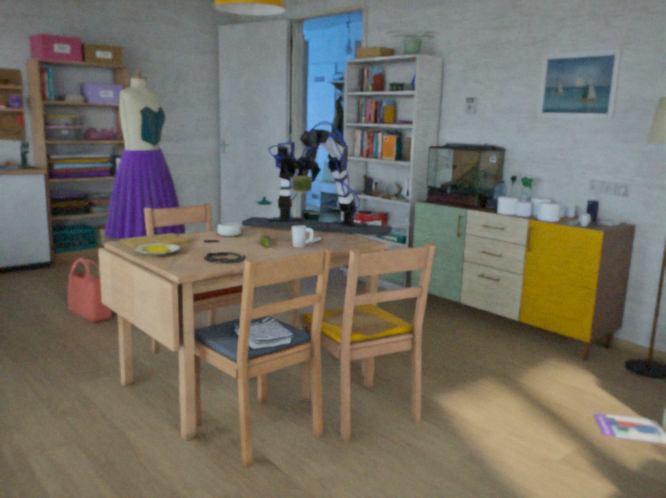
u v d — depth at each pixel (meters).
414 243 4.496
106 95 5.615
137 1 5.956
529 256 3.769
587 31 3.750
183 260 2.692
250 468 2.439
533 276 3.764
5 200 5.042
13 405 2.909
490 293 4.026
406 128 4.945
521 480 2.411
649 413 3.000
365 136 5.078
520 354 3.701
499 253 3.935
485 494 2.314
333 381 3.253
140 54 6.065
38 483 2.314
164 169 4.310
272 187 6.356
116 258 2.826
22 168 5.204
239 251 2.897
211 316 3.766
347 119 5.110
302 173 3.067
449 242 4.241
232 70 6.453
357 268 2.476
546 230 3.659
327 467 2.460
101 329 3.935
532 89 4.076
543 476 2.443
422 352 3.689
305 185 2.981
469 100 4.442
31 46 5.358
